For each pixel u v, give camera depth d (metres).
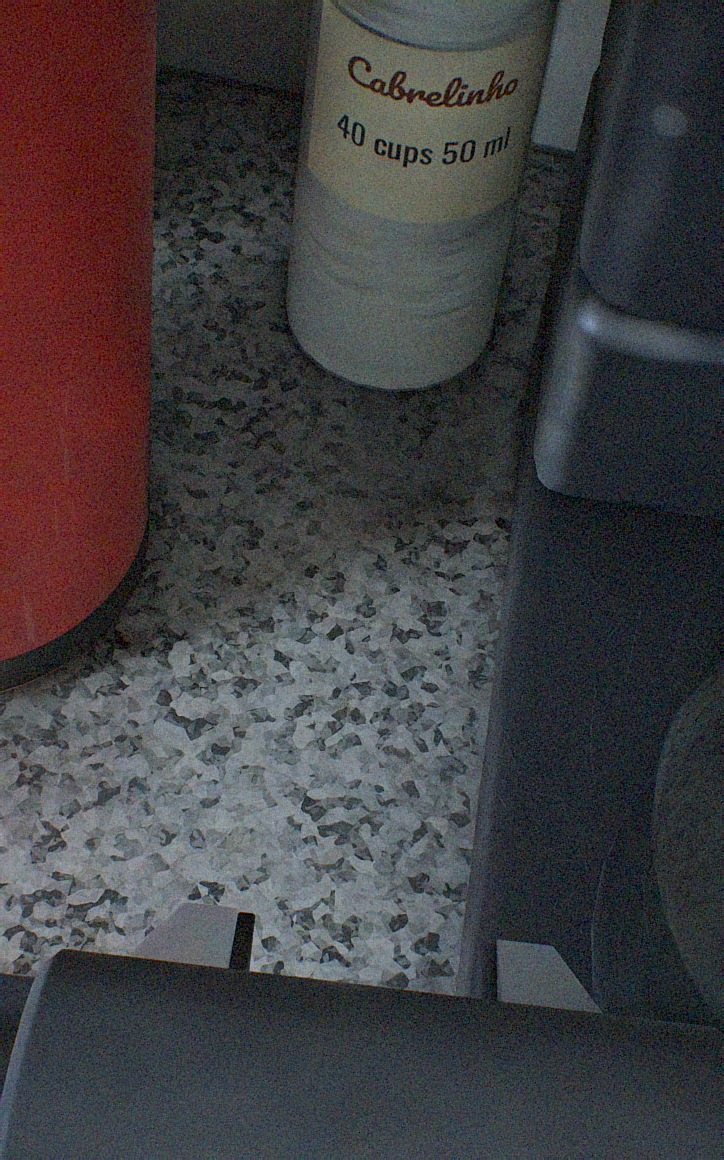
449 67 0.468
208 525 0.529
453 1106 0.161
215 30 0.597
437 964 0.471
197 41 0.602
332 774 0.494
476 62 0.468
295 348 0.561
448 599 0.523
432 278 0.523
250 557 0.525
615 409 0.460
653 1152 0.159
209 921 0.253
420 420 0.551
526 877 0.439
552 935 0.433
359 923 0.475
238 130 0.601
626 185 0.413
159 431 0.543
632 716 0.462
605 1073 0.165
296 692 0.505
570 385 0.458
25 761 0.490
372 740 0.500
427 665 0.512
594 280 0.436
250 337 0.562
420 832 0.488
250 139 0.600
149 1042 0.163
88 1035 0.163
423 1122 0.159
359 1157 0.157
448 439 0.549
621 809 0.449
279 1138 0.157
